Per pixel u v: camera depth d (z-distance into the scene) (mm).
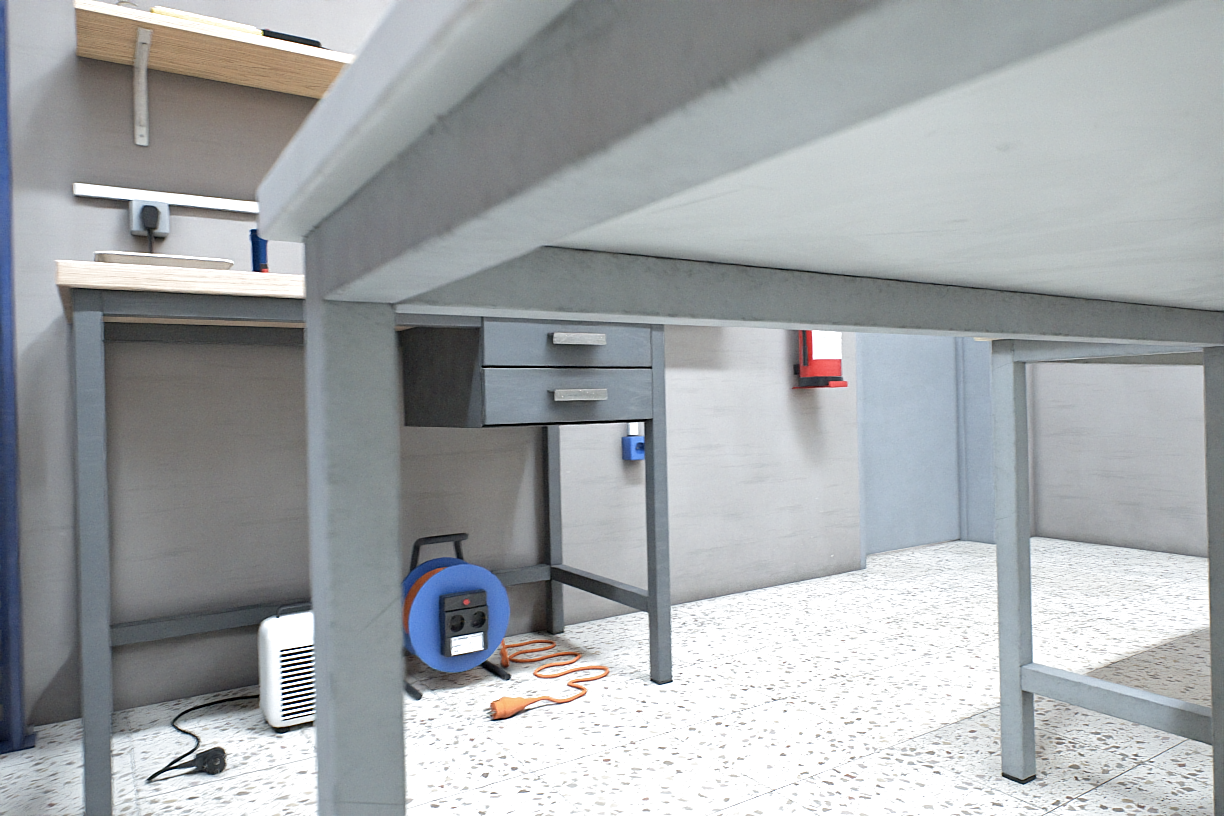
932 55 138
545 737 1605
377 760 431
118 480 1812
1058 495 3675
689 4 159
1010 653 1374
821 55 137
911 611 2492
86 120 1789
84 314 1291
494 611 1945
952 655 2057
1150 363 1616
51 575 1744
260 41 1750
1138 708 1206
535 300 485
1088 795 1321
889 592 2745
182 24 1670
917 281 678
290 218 408
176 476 1874
